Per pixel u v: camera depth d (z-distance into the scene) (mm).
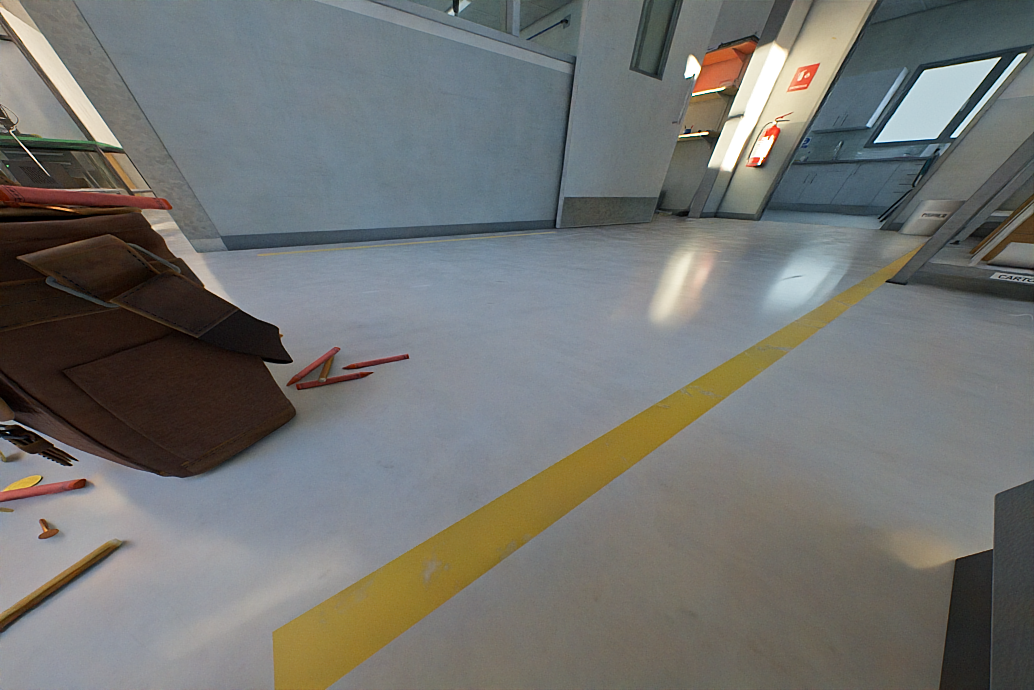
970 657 178
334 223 1456
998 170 790
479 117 1541
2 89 2889
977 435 370
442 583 222
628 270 1104
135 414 238
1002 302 841
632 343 577
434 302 763
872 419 393
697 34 1908
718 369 497
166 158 1063
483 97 1500
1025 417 402
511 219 1995
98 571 226
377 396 419
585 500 284
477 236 1810
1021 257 850
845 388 455
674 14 1772
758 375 483
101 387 218
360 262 1146
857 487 301
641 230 2226
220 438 300
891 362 528
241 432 316
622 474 310
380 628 199
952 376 490
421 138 1454
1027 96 1891
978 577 214
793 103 2668
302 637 194
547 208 2106
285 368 478
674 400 421
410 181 1534
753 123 2871
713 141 3217
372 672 181
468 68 1398
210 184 1159
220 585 219
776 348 568
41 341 191
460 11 4060
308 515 266
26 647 188
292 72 1112
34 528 253
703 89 3116
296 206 1340
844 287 950
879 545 252
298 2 1030
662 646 194
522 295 825
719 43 2755
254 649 189
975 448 351
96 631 195
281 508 272
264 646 190
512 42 1430
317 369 477
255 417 325
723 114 3061
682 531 259
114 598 211
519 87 1564
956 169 2176
